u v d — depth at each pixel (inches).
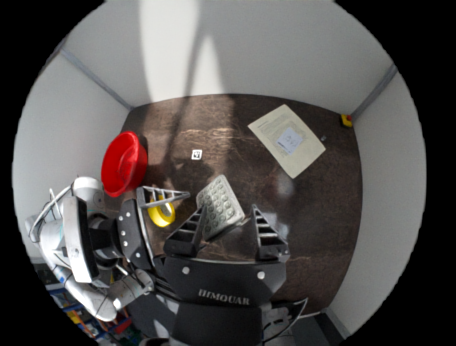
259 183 20.48
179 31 10.29
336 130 19.10
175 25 8.94
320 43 7.11
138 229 5.26
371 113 10.52
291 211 18.46
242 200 20.45
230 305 2.04
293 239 17.32
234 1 4.77
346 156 17.65
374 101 8.42
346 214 15.55
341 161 17.80
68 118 12.35
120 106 28.24
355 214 14.85
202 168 22.89
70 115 12.67
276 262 3.10
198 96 27.14
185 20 8.22
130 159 27.12
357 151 17.00
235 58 15.86
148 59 15.44
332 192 17.28
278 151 20.90
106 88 19.94
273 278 2.59
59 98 7.44
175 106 27.86
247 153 21.91
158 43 12.09
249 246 18.59
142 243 5.03
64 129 12.09
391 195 6.59
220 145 23.17
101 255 3.81
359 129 15.83
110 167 24.97
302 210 18.06
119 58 12.80
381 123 8.25
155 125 27.79
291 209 18.53
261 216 5.29
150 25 7.75
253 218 5.45
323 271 14.04
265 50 12.82
